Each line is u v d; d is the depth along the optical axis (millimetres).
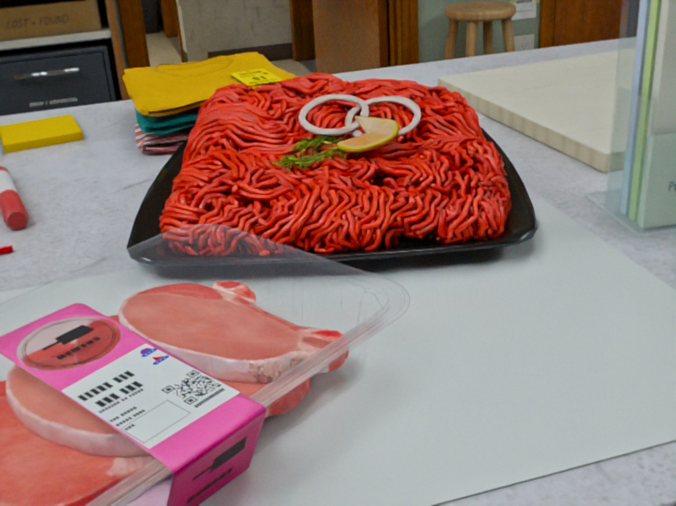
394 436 379
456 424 384
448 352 440
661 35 510
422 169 548
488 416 388
